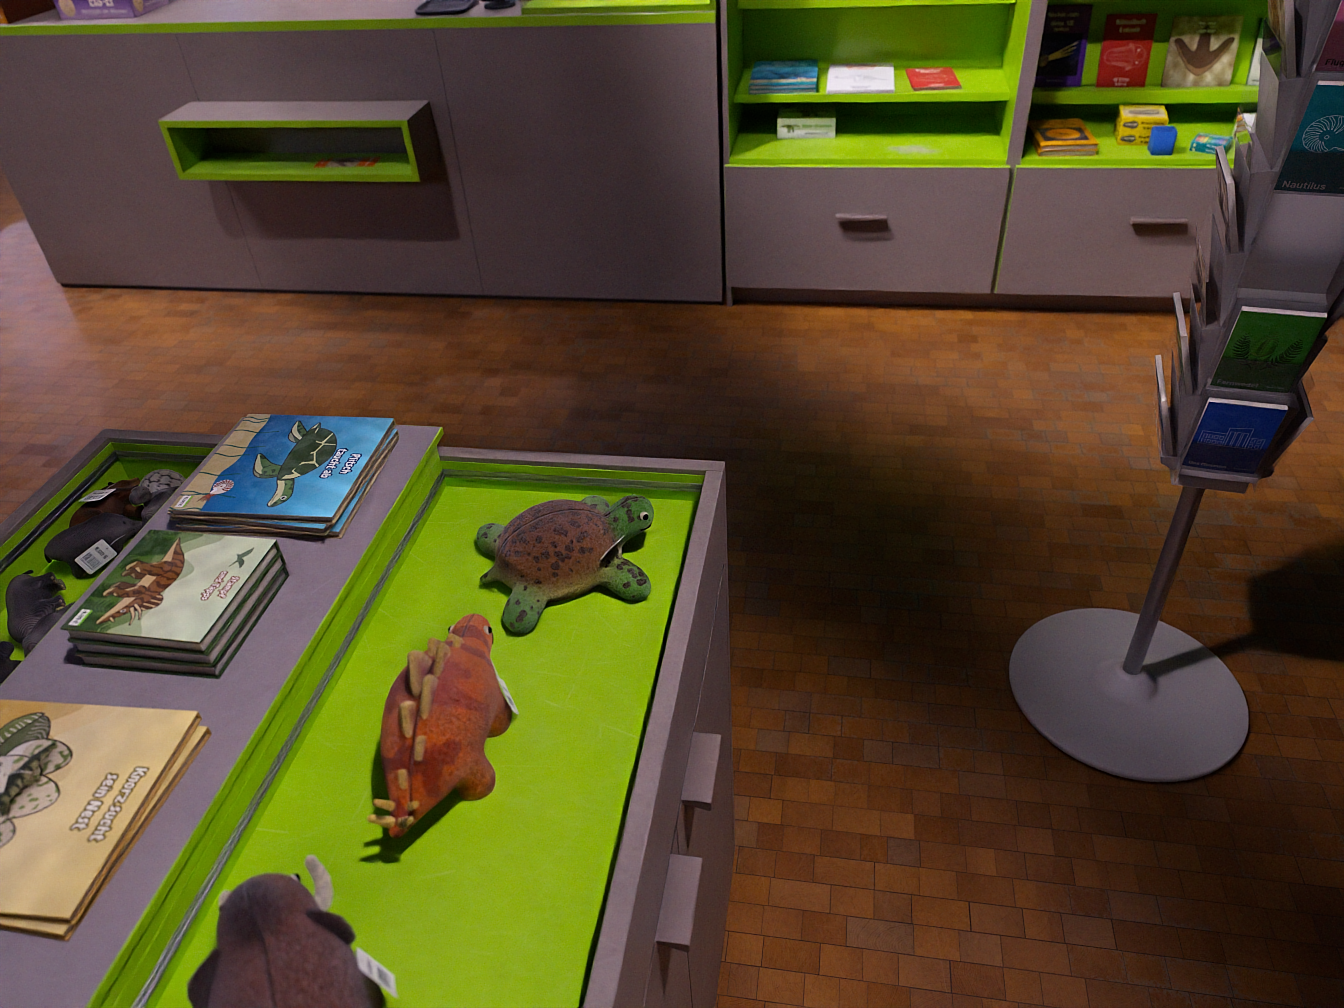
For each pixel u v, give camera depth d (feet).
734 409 9.804
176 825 2.743
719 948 5.252
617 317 11.463
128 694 3.136
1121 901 5.607
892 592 7.657
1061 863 5.808
